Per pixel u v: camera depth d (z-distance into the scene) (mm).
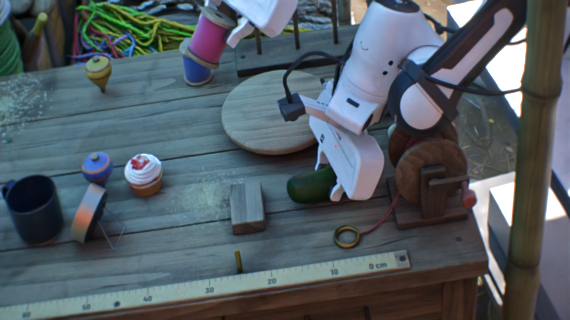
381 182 1515
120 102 1747
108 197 1551
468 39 1223
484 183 2341
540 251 1358
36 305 1374
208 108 1706
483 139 2811
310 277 1367
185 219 1494
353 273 1365
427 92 1244
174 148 1630
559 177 1594
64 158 1638
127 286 1396
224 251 1432
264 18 1322
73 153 1646
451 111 1259
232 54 1830
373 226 1442
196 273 1403
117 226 1496
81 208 1412
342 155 1424
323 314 1439
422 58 1295
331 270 1374
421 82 1241
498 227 2163
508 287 1410
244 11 1352
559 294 1919
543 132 1210
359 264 1377
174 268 1415
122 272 1418
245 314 1420
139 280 1403
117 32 3046
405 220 1425
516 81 1808
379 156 1386
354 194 1387
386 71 1348
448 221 1430
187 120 1686
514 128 1764
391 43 1325
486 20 1210
